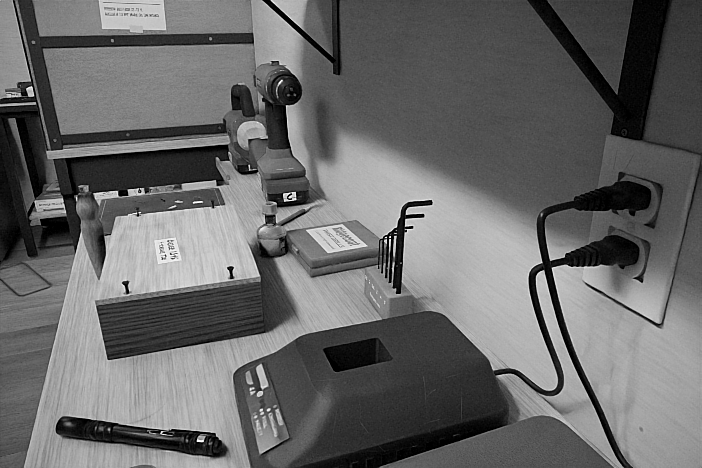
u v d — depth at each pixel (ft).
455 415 1.250
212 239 2.037
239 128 4.215
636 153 1.137
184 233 2.097
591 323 1.355
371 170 2.580
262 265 2.326
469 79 1.704
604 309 1.307
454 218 1.914
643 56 1.093
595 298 1.330
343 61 2.722
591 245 1.161
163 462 1.290
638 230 1.160
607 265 1.152
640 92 1.111
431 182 2.036
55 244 9.927
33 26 4.143
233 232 2.102
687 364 1.114
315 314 1.933
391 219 2.440
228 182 4.247
